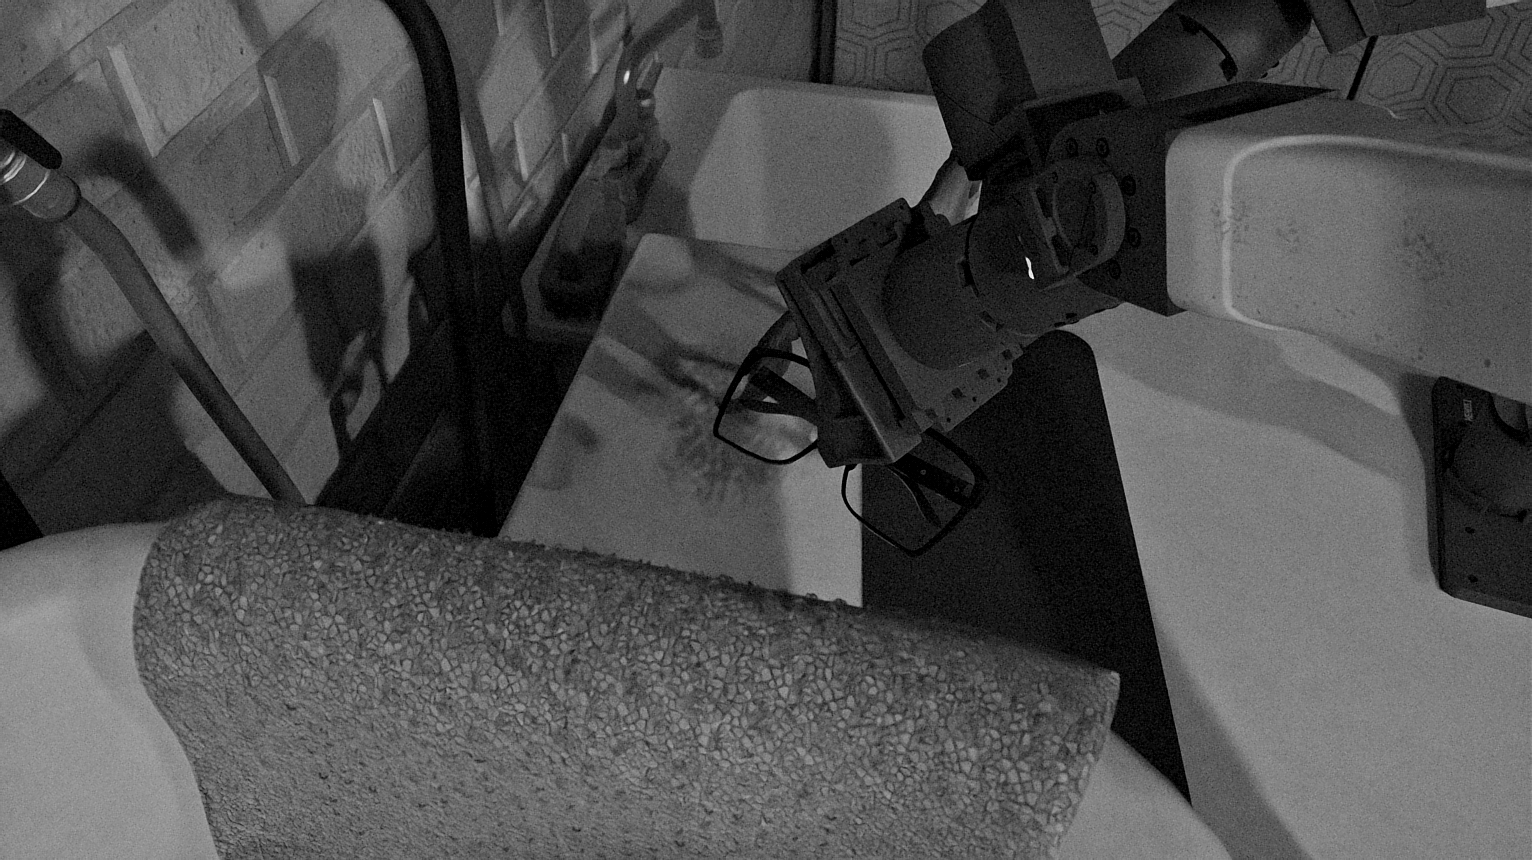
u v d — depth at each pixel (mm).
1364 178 285
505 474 1220
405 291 934
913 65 2781
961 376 523
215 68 659
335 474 867
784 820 286
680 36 1642
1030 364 827
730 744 274
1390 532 719
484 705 282
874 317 503
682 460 761
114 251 477
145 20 601
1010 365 565
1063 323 456
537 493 740
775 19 2333
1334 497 739
